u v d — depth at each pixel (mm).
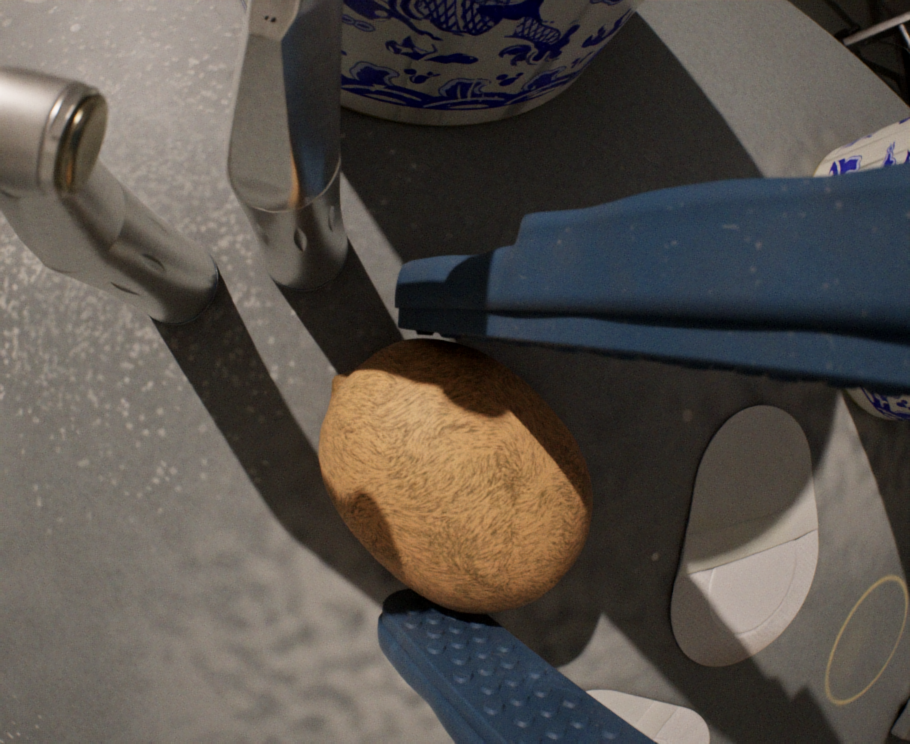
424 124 118
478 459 71
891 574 148
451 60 90
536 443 75
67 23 102
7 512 98
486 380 77
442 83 99
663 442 128
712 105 136
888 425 147
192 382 108
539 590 76
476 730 62
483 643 81
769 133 140
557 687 69
